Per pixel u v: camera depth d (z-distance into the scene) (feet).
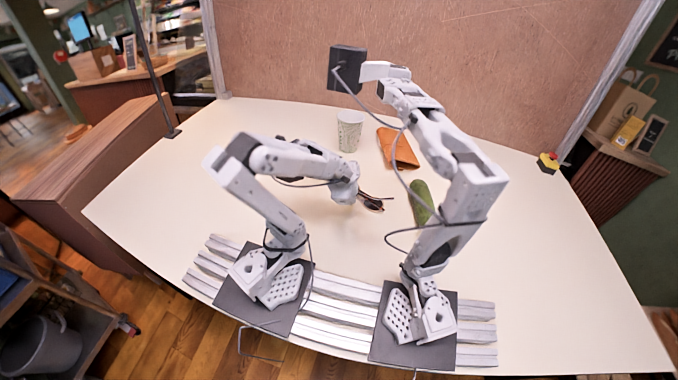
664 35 1.594
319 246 1.396
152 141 3.116
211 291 1.009
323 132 2.402
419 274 0.823
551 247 1.349
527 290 1.108
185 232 1.372
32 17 3.767
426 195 1.552
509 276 1.203
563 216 1.606
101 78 3.753
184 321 2.772
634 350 0.644
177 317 2.792
